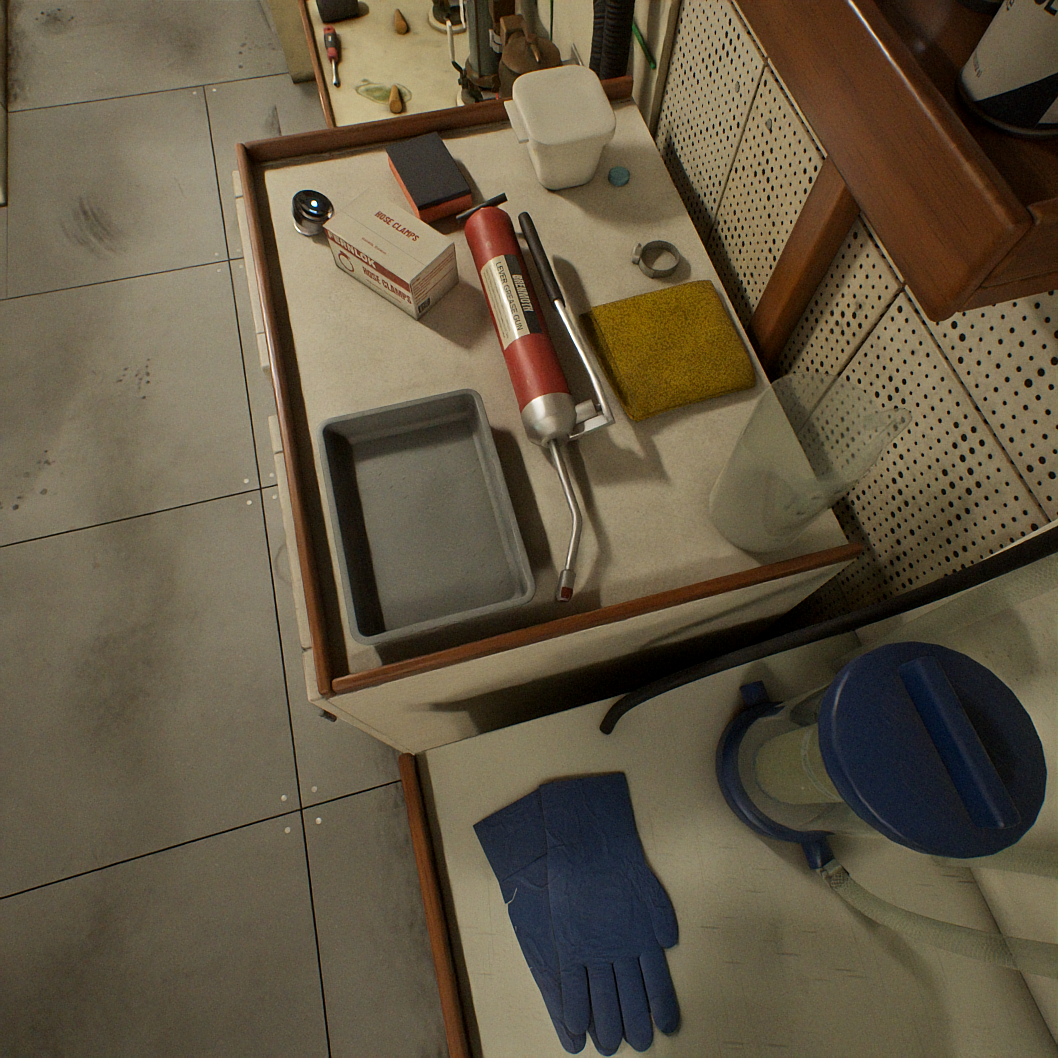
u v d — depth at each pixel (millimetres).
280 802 1429
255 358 1870
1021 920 618
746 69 747
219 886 1369
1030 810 422
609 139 798
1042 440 498
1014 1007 630
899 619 678
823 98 366
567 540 674
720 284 804
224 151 2178
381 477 696
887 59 319
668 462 710
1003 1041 620
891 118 324
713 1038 617
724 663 642
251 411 1804
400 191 858
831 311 698
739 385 734
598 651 747
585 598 651
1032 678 534
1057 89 330
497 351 764
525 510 687
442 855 671
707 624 774
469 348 765
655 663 933
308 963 1319
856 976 636
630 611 622
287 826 1411
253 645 1558
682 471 706
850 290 662
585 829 676
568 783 692
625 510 688
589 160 825
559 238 830
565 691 946
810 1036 618
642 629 703
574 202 854
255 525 1675
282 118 2241
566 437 690
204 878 1374
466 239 828
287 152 869
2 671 1532
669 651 874
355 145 884
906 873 670
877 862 673
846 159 359
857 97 342
